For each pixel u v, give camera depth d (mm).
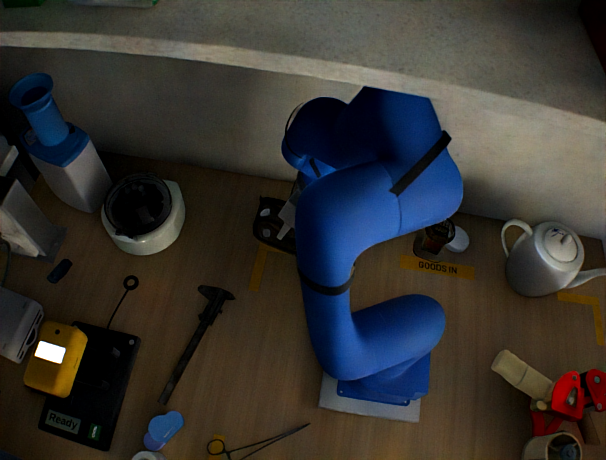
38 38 401
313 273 422
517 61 412
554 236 775
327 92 754
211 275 851
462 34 426
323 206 391
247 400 736
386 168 410
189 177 966
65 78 811
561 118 388
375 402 735
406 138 413
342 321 449
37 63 781
